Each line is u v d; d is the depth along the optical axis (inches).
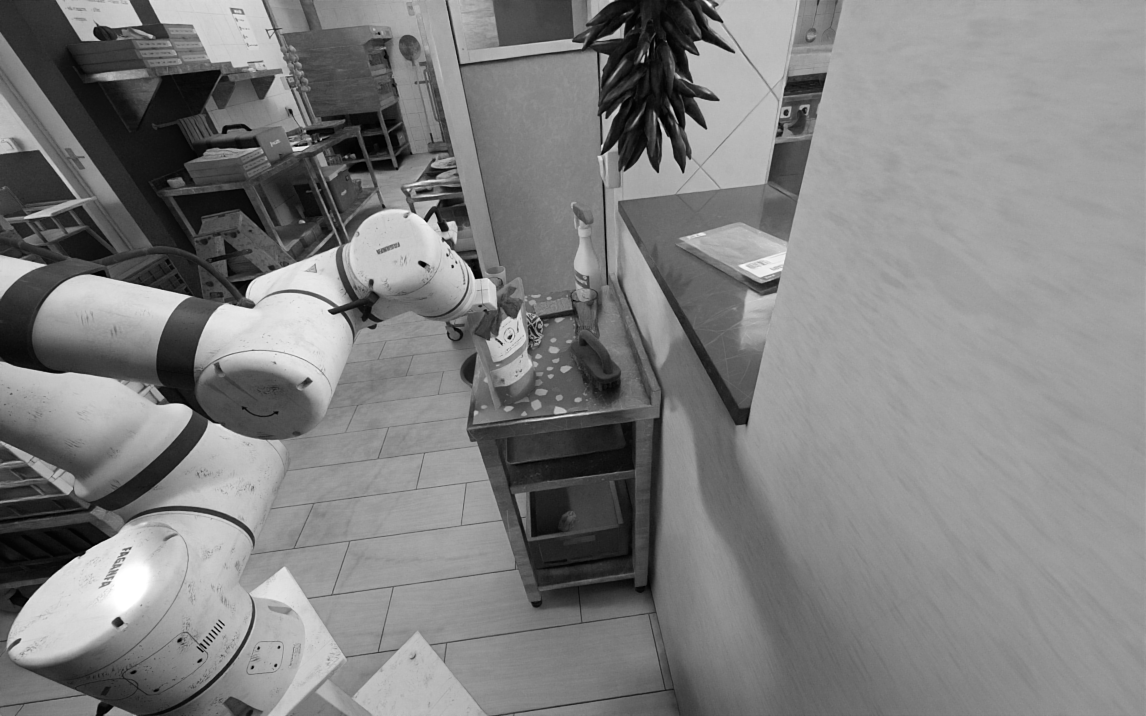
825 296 12.23
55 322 13.28
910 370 9.55
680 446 30.97
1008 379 7.47
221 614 22.21
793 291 13.83
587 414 34.54
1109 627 6.45
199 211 121.12
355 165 280.83
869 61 9.62
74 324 13.44
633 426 37.73
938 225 8.43
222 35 139.33
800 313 13.59
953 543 9.00
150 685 19.91
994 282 7.50
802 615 15.93
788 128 83.57
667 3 26.94
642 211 38.38
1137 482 5.92
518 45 53.83
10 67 115.76
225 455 25.76
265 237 108.52
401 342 106.96
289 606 29.21
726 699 27.31
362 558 62.09
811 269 12.73
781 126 81.92
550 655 50.49
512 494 41.20
